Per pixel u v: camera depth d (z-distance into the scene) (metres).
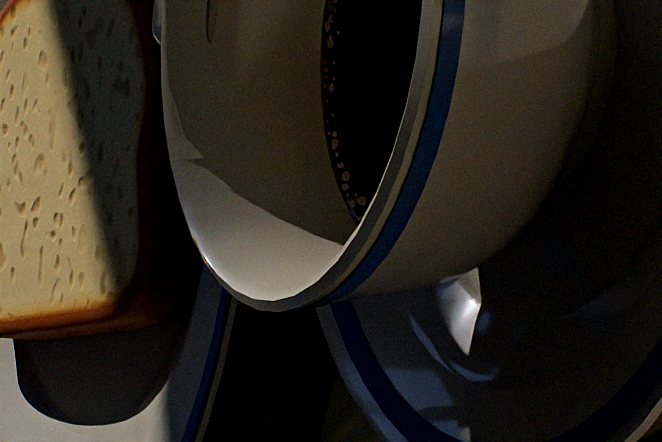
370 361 0.350
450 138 0.267
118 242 0.429
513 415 0.316
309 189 0.328
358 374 0.352
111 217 0.433
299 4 0.335
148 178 0.420
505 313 0.330
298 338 0.401
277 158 0.328
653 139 0.300
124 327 0.443
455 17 0.260
